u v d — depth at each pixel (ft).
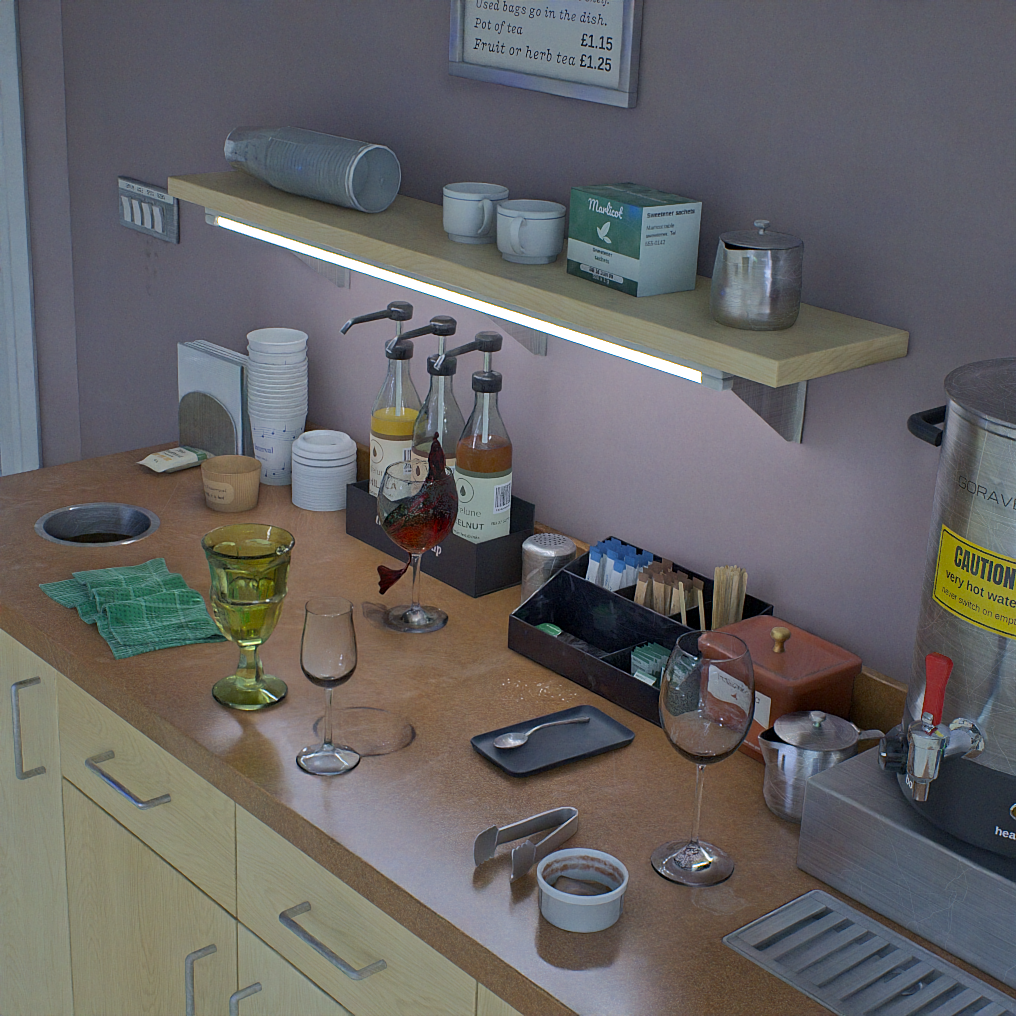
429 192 7.872
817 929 5.275
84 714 7.080
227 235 9.210
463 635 7.134
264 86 8.680
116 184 9.984
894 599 6.335
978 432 4.766
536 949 5.110
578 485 7.510
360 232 7.186
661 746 6.314
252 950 6.398
